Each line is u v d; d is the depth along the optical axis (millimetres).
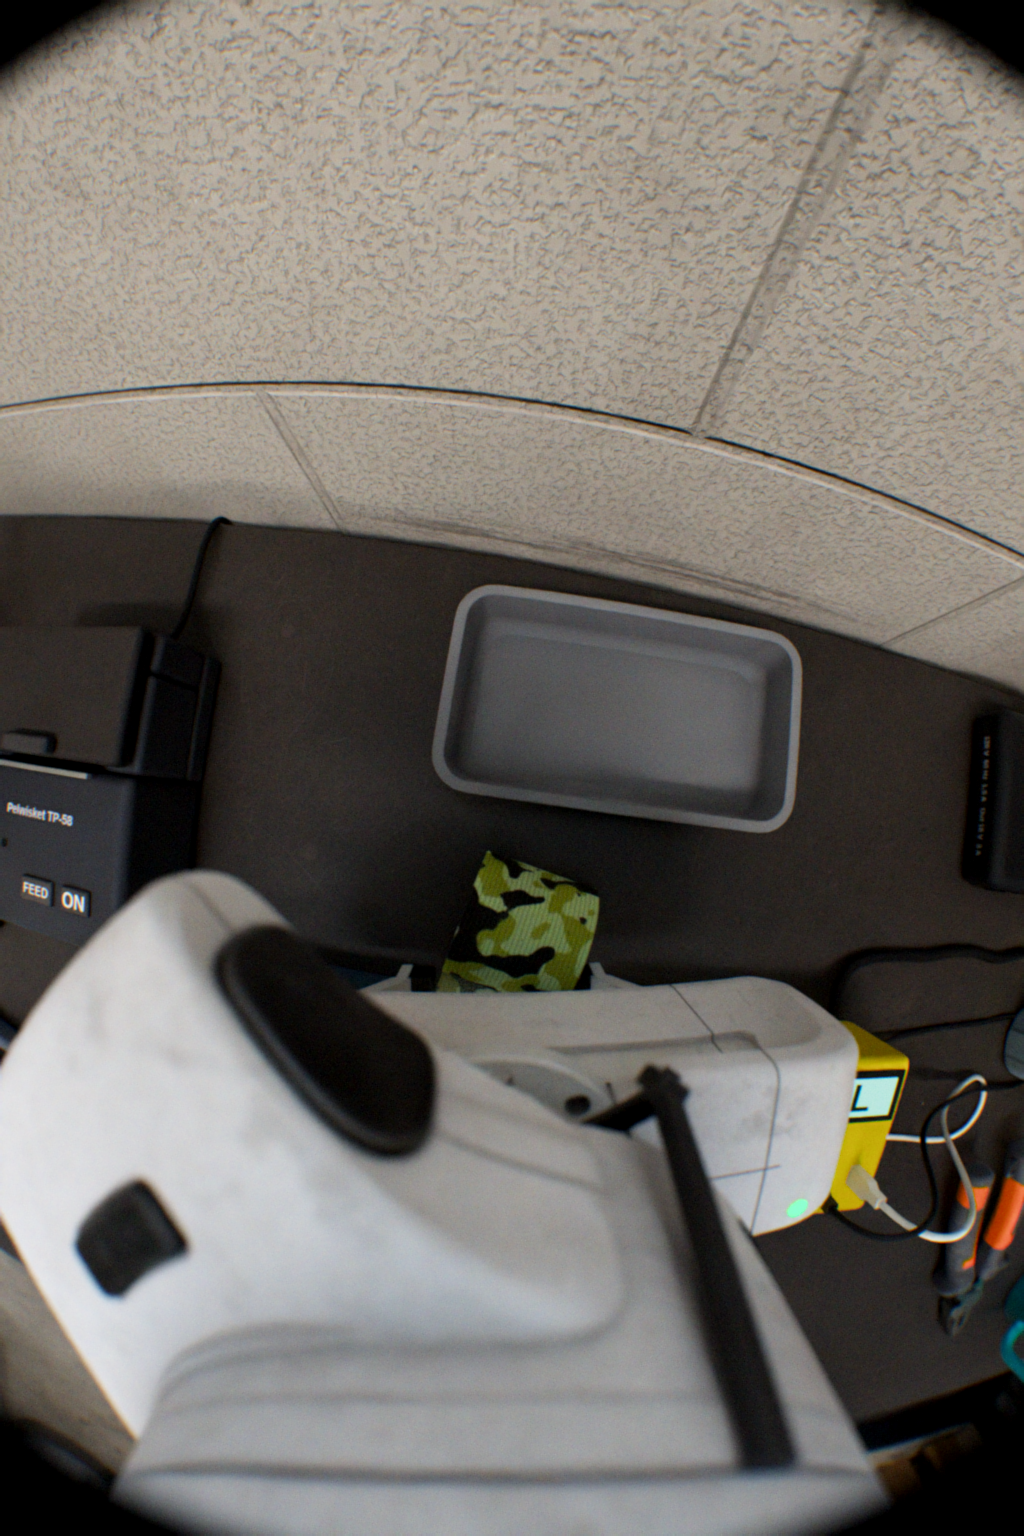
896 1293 196
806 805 237
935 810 235
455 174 94
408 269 128
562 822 238
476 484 252
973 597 223
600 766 238
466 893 234
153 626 252
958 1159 153
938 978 224
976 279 80
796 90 56
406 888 235
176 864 219
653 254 110
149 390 192
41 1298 801
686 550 272
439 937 232
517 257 119
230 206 102
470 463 234
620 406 177
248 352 169
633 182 89
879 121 55
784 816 207
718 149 75
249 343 164
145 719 192
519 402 186
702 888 233
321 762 242
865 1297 197
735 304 119
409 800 240
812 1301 199
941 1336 186
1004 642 252
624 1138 61
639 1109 68
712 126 70
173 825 215
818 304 109
